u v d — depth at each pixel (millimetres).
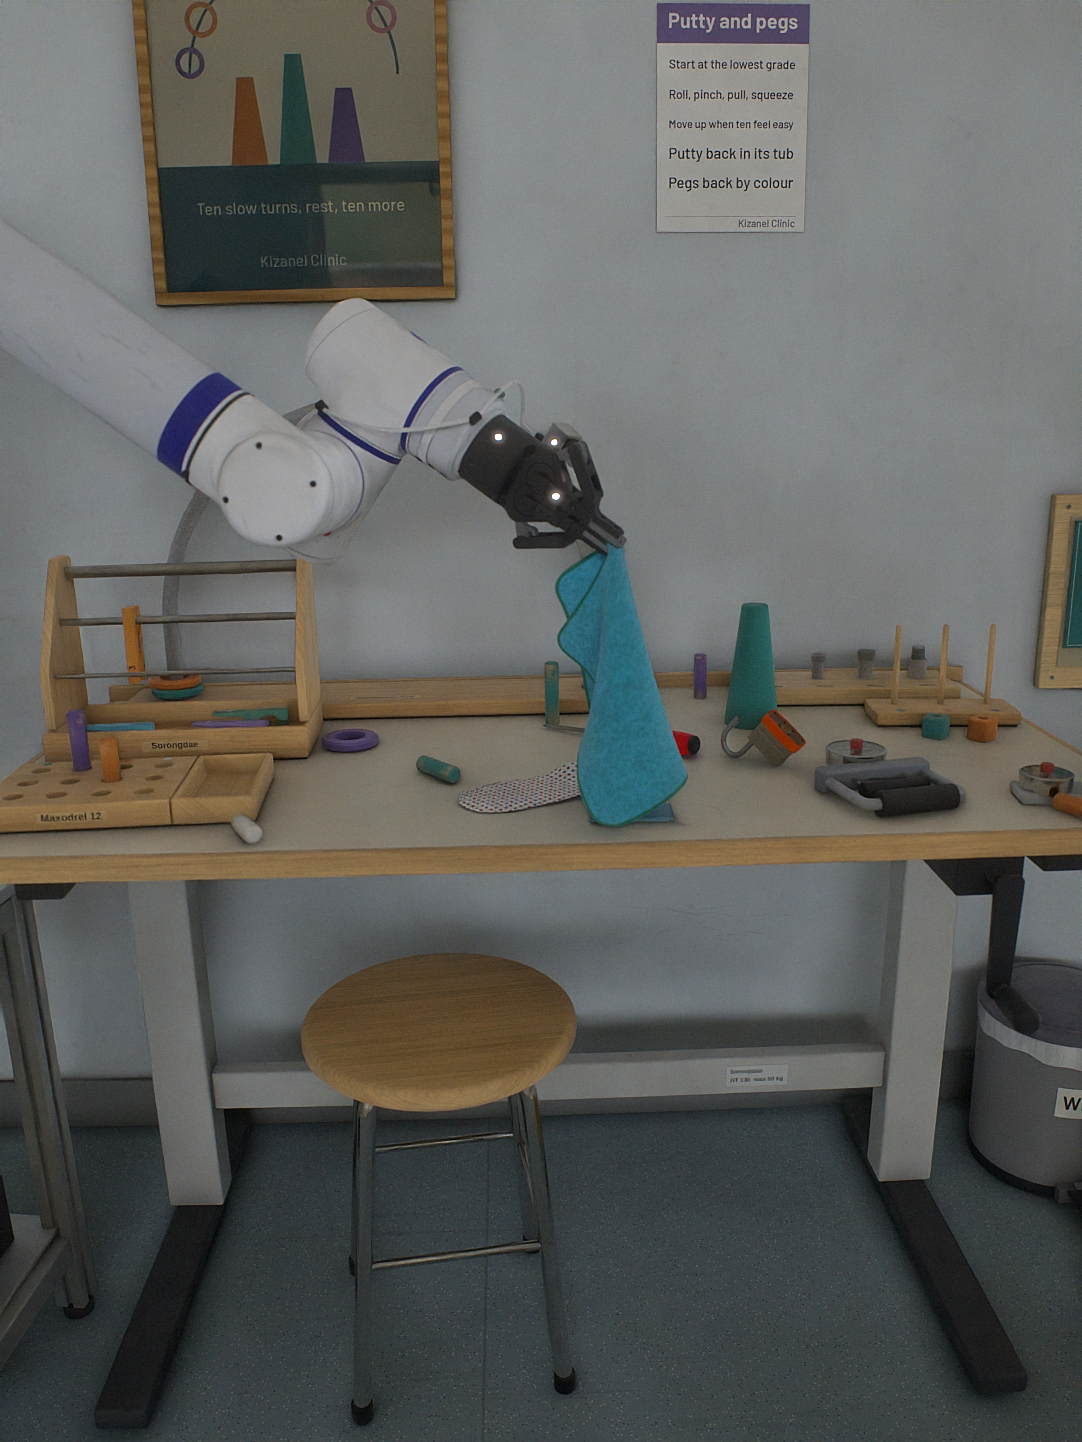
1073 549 1653
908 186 1538
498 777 1274
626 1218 1646
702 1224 1630
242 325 1559
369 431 1088
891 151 1525
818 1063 1604
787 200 1537
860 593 1689
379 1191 1713
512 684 1612
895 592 1690
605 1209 1666
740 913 1822
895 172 1533
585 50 1480
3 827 1112
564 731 1455
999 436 1633
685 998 1859
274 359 1573
